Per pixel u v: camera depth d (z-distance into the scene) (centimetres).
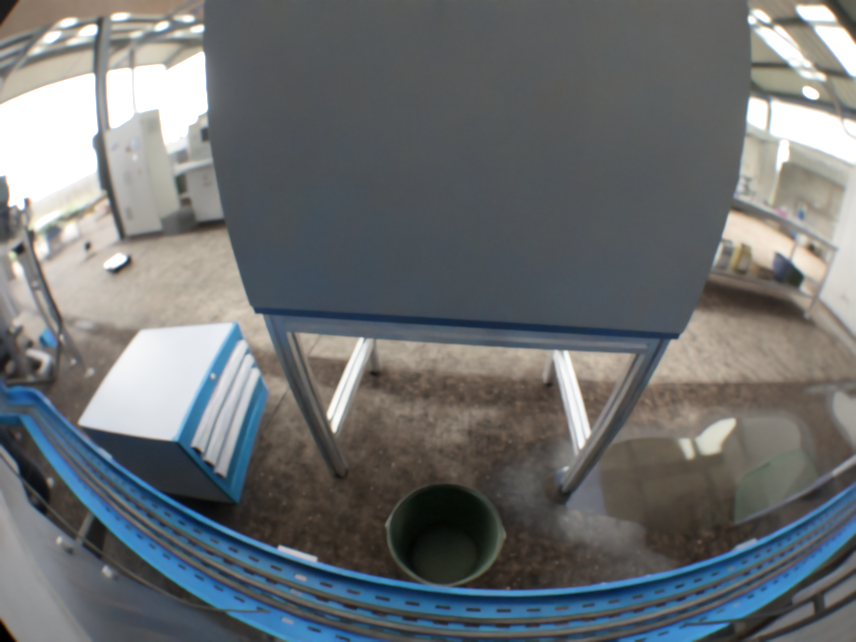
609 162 36.8
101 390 72.7
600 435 74.4
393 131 37.8
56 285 253.0
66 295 221.1
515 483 100.8
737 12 15.8
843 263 179.5
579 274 47.5
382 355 155.2
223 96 34.0
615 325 52.3
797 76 274.8
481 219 44.3
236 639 22.8
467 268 49.1
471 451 112.3
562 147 36.8
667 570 65.6
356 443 114.0
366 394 134.5
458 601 39.2
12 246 55.5
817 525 28.1
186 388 79.8
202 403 79.7
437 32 29.3
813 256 446.3
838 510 26.5
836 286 197.5
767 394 120.9
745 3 13.7
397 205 44.1
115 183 301.9
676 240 41.5
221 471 80.4
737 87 24.4
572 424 96.5
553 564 75.8
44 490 41.2
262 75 32.6
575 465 88.9
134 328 168.6
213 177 315.3
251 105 35.3
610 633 29.7
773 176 589.5
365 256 49.4
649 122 32.2
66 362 130.4
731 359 147.6
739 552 31.3
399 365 149.7
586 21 25.6
